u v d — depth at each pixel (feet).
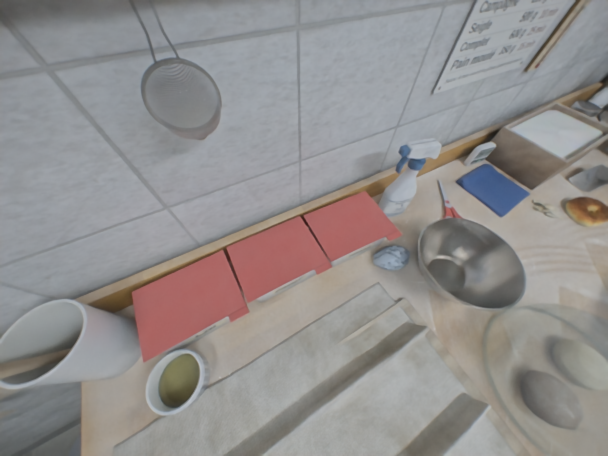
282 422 1.182
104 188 0.952
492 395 1.301
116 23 0.628
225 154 1.111
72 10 0.577
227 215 1.458
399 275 1.694
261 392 1.254
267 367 1.339
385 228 1.618
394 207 1.842
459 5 1.117
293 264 1.451
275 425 1.177
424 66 1.310
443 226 1.666
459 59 1.377
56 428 3.032
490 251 1.605
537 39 1.612
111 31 0.635
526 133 2.205
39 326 1.099
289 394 1.251
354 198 1.769
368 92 1.253
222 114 0.957
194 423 1.182
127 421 1.208
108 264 1.283
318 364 1.331
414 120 1.674
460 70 1.459
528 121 2.328
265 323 1.491
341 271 1.703
